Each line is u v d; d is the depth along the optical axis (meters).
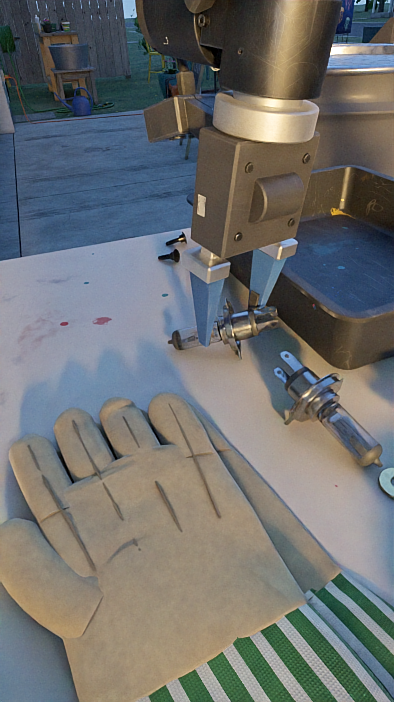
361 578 0.222
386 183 0.531
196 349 0.378
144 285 0.472
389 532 0.240
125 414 0.287
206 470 0.249
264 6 0.216
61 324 0.419
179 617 0.187
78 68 6.049
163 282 0.475
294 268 0.478
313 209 0.585
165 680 0.172
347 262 0.484
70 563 0.209
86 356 0.378
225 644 0.180
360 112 0.926
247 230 0.289
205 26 0.245
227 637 0.181
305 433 0.299
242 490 0.258
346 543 0.237
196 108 0.294
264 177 0.272
